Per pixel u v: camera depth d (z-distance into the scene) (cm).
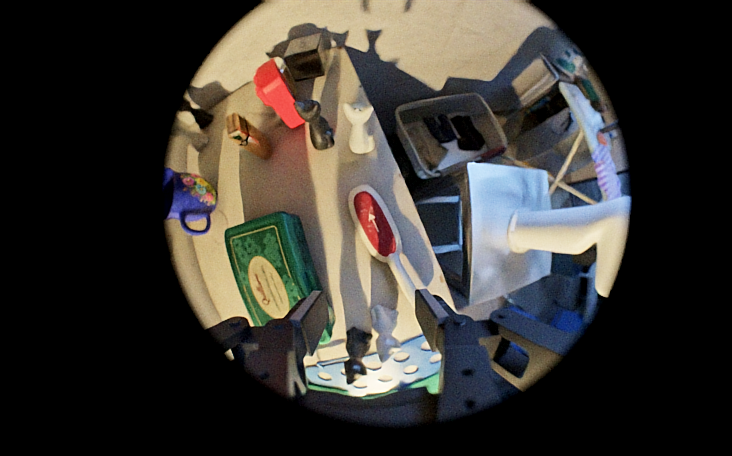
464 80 70.8
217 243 21.6
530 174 39.8
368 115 19.2
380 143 29.4
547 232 24.6
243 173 24.8
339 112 29.2
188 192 14.3
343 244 26.1
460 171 40.2
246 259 17.6
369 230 24.7
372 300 25.2
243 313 20.2
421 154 85.1
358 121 19.8
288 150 26.8
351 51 36.9
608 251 11.2
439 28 35.7
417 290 8.7
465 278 36.0
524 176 39.3
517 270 34.9
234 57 19.0
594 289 93.1
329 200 26.8
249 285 17.0
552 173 112.5
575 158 92.2
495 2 24.4
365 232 24.7
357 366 14.4
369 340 21.3
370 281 25.7
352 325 23.9
